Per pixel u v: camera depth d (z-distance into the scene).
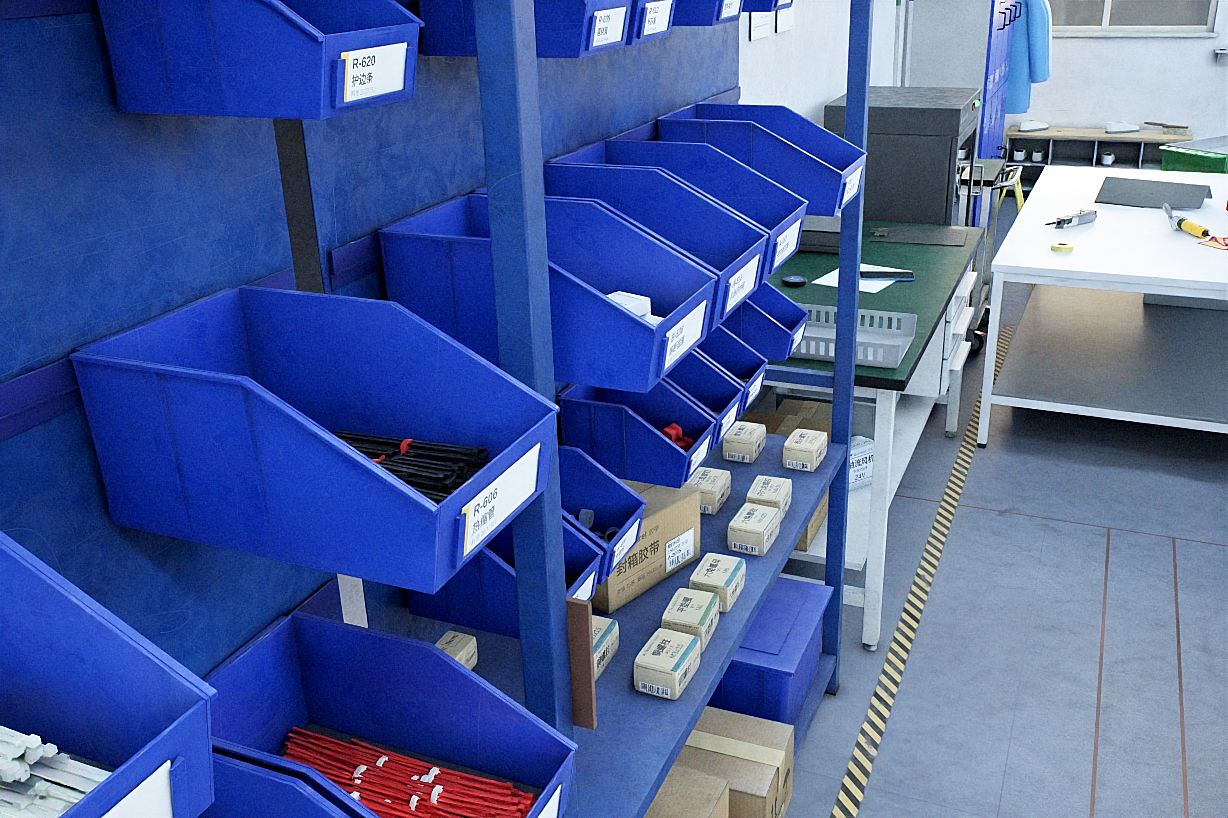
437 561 0.832
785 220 1.589
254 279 1.100
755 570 2.105
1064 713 2.781
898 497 3.868
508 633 1.366
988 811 2.480
